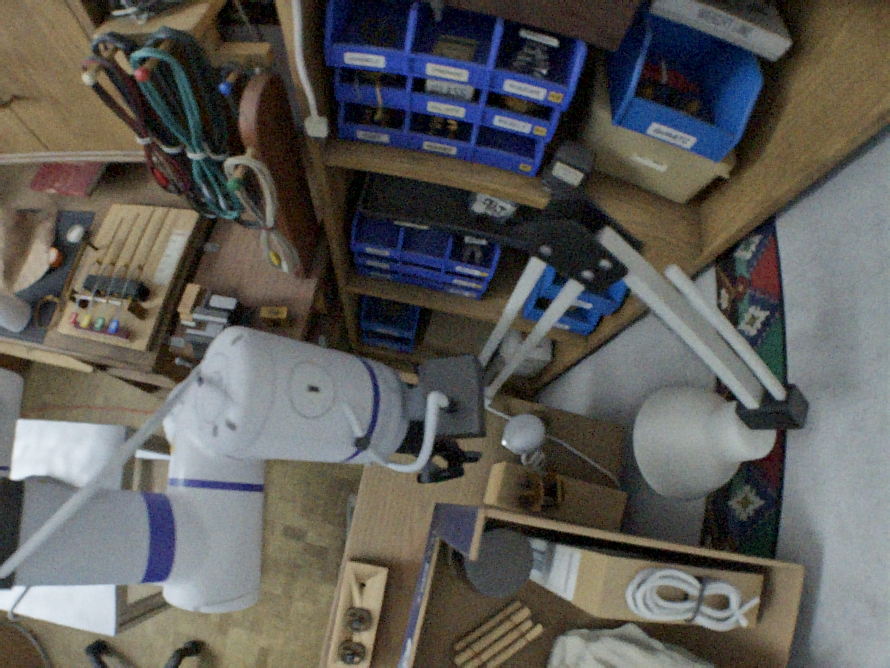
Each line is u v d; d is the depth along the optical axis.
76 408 1.404
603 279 0.250
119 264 0.733
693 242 0.505
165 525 0.346
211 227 0.791
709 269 0.535
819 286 0.330
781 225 0.387
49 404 1.406
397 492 0.668
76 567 0.287
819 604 0.276
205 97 0.423
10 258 0.727
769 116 0.360
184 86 0.376
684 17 0.308
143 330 0.714
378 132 0.495
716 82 0.383
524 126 0.435
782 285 0.385
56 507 0.283
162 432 1.394
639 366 0.722
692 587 0.287
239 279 0.769
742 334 0.452
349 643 0.603
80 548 0.287
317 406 0.321
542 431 0.572
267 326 0.754
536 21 0.317
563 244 0.242
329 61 0.381
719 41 0.367
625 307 0.738
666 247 0.519
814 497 0.310
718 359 0.252
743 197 0.416
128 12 0.353
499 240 0.703
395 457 0.675
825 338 0.320
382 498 0.667
